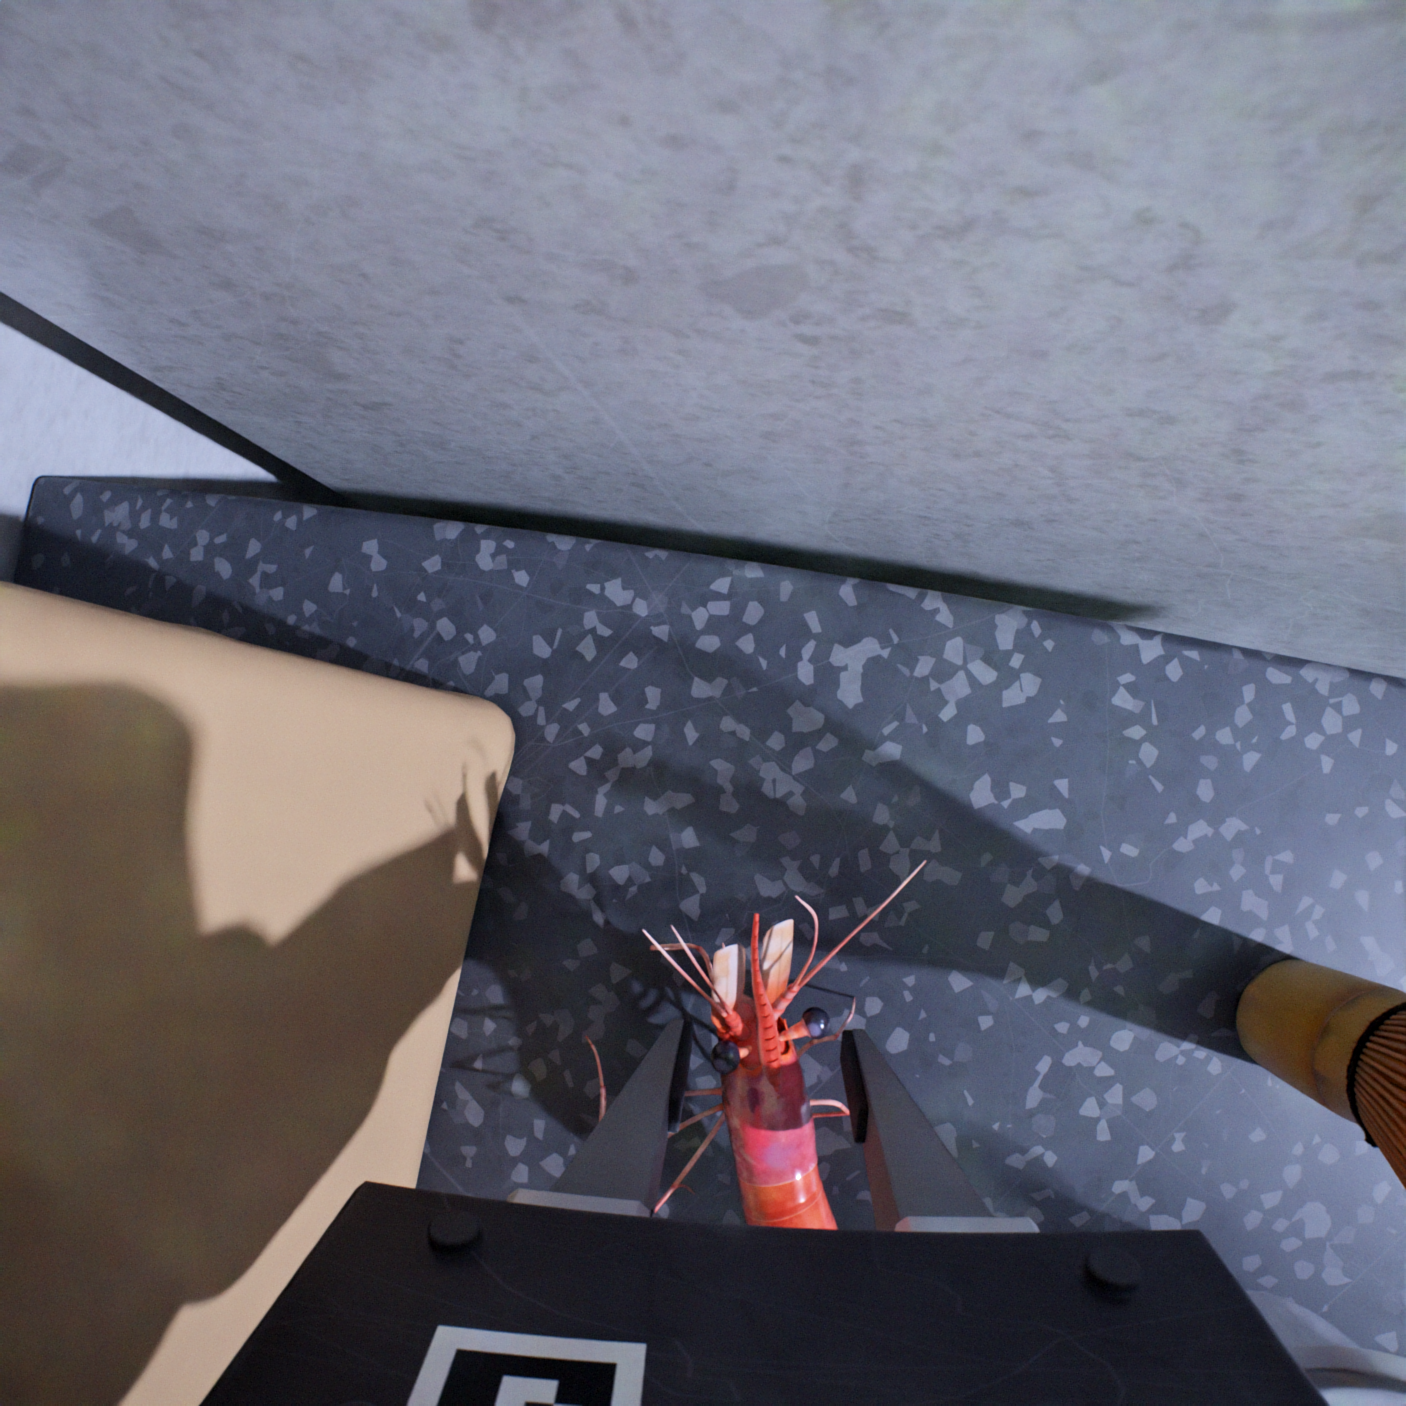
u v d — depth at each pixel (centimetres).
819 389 17.1
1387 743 17.7
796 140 9.9
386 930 16.2
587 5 8.2
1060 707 19.0
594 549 21.1
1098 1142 18.1
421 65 9.5
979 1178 18.5
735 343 15.8
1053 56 7.7
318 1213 15.4
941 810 19.3
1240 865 18.1
